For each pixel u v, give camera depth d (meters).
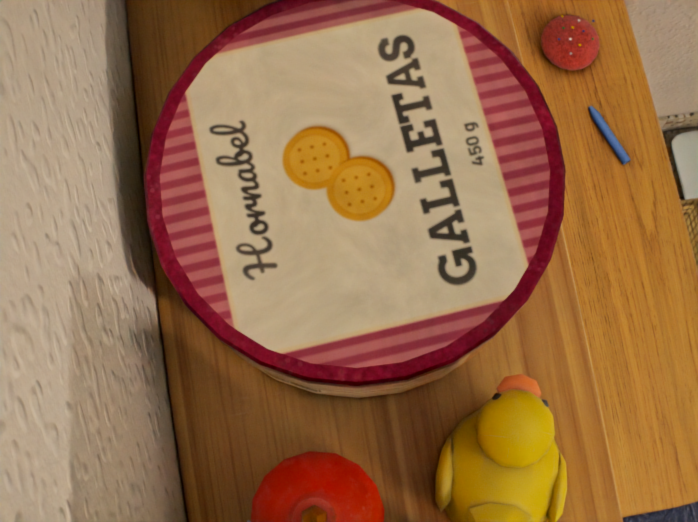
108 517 0.345
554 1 1.190
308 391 0.498
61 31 0.393
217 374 0.507
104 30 0.489
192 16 0.556
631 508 1.045
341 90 0.460
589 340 1.090
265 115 0.458
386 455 0.496
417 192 0.447
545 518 0.466
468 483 0.455
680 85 1.716
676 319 1.094
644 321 1.094
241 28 0.469
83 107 0.416
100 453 0.351
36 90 0.343
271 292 0.438
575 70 1.167
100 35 0.476
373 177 0.449
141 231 0.510
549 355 0.506
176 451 0.503
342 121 0.456
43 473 0.281
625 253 1.113
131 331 0.444
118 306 0.426
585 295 1.102
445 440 0.497
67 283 0.347
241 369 0.507
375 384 0.432
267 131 0.456
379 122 0.456
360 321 0.434
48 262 0.326
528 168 0.449
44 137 0.345
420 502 0.490
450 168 0.450
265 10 0.471
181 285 0.439
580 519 0.486
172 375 0.507
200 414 0.502
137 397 0.432
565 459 0.493
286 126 0.456
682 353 1.084
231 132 0.456
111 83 0.488
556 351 0.506
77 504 0.310
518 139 0.453
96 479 0.339
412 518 0.488
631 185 1.132
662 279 1.105
